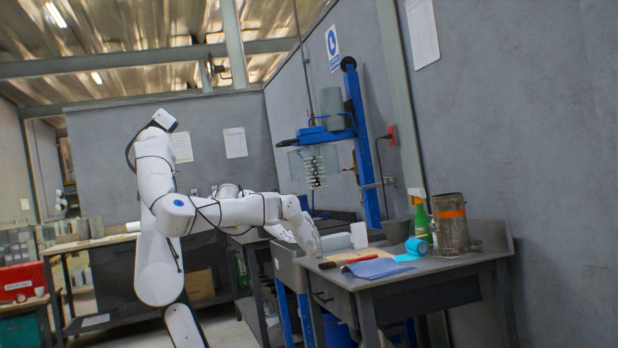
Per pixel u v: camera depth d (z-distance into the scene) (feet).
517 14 5.010
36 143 55.352
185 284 14.998
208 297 15.192
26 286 14.292
